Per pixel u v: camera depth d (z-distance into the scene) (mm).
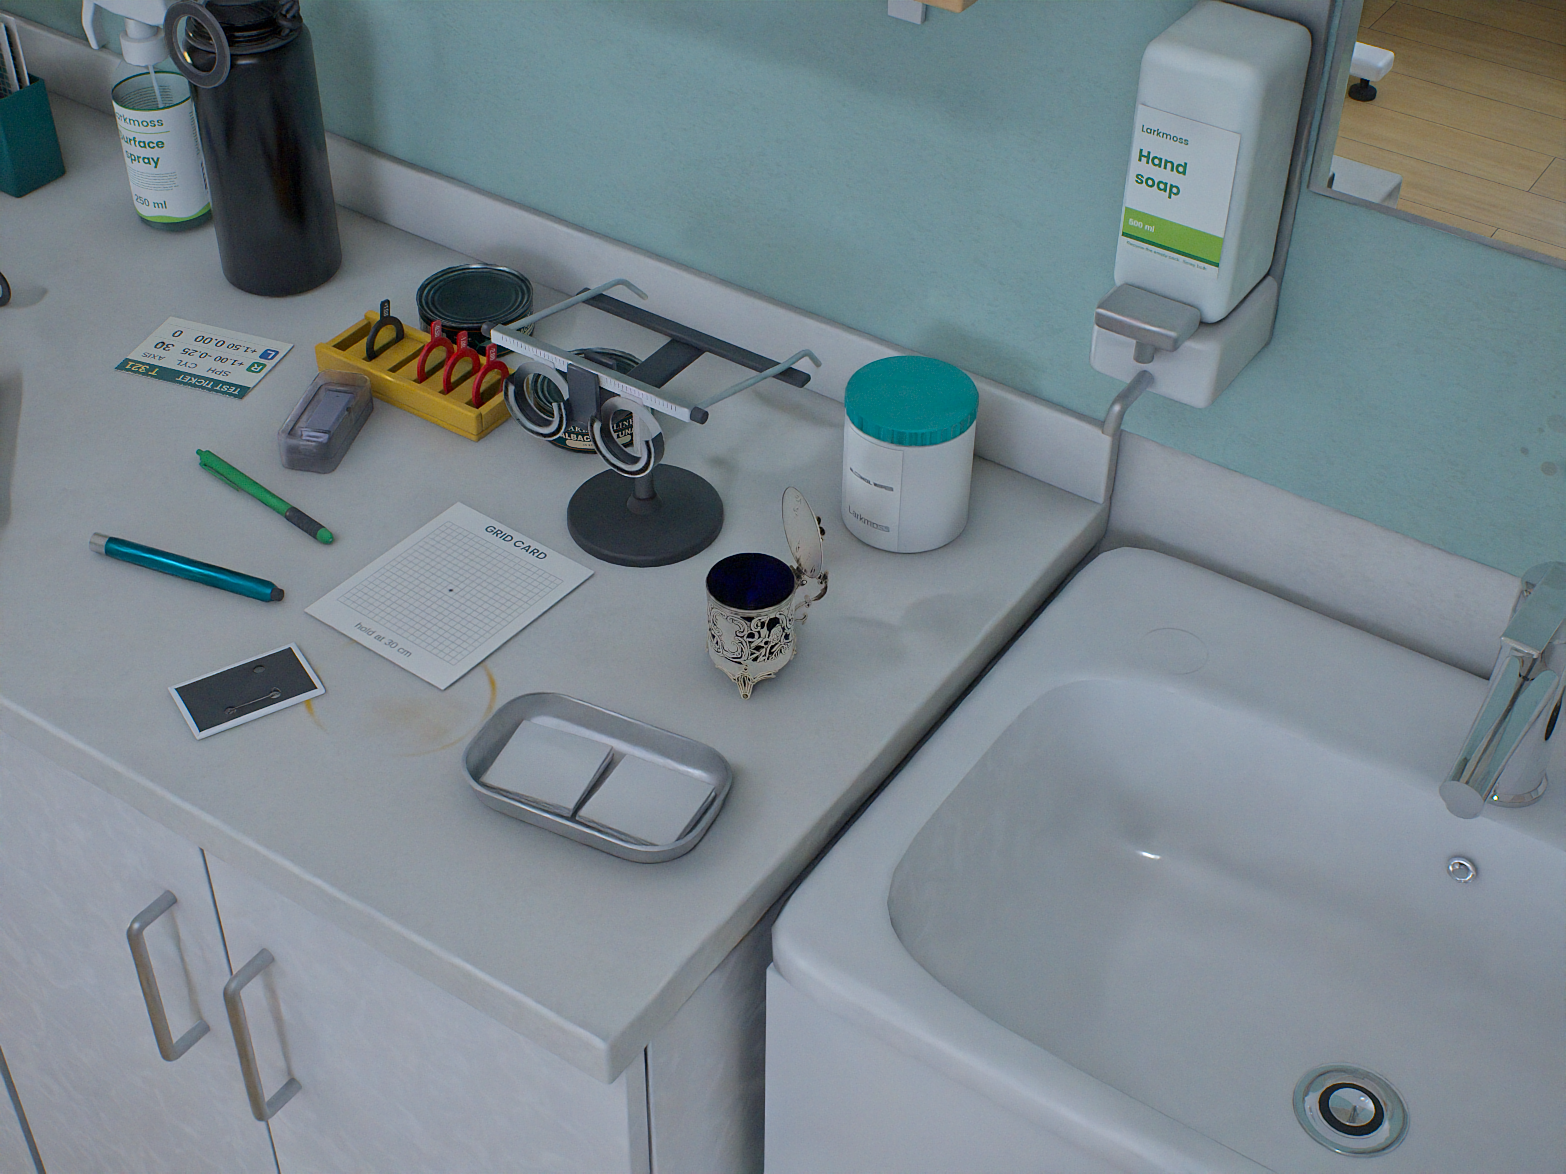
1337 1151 1227
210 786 1220
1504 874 1257
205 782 1223
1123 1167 1078
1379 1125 1242
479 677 1293
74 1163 1732
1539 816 1242
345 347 1543
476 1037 1202
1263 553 1396
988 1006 1292
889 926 1175
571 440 1459
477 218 1630
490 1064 1210
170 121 1622
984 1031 1118
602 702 1277
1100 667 1337
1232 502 1387
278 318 1592
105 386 1523
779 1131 1275
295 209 1571
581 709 1247
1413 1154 1227
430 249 1670
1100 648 1350
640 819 1189
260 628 1325
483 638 1317
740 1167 1326
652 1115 1177
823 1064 1208
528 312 1556
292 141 1539
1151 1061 1274
